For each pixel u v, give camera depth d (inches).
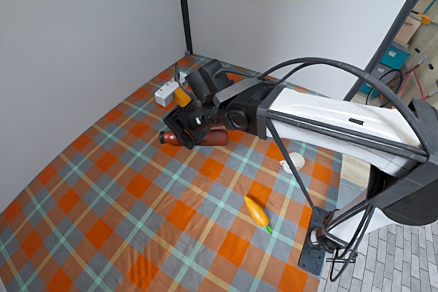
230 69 9.47
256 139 26.06
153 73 35.71
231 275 15.70
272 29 29.09
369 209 7.16
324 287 38.20
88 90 24.63
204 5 31.73
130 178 21.98
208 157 24.07
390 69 71.28
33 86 17.36
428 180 3.90
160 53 34.81
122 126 27.57
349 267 40.52
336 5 20.93
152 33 30.52
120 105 30.80
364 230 7.04
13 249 15.37
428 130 4.09
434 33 51.64
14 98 15.82
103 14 21.08
